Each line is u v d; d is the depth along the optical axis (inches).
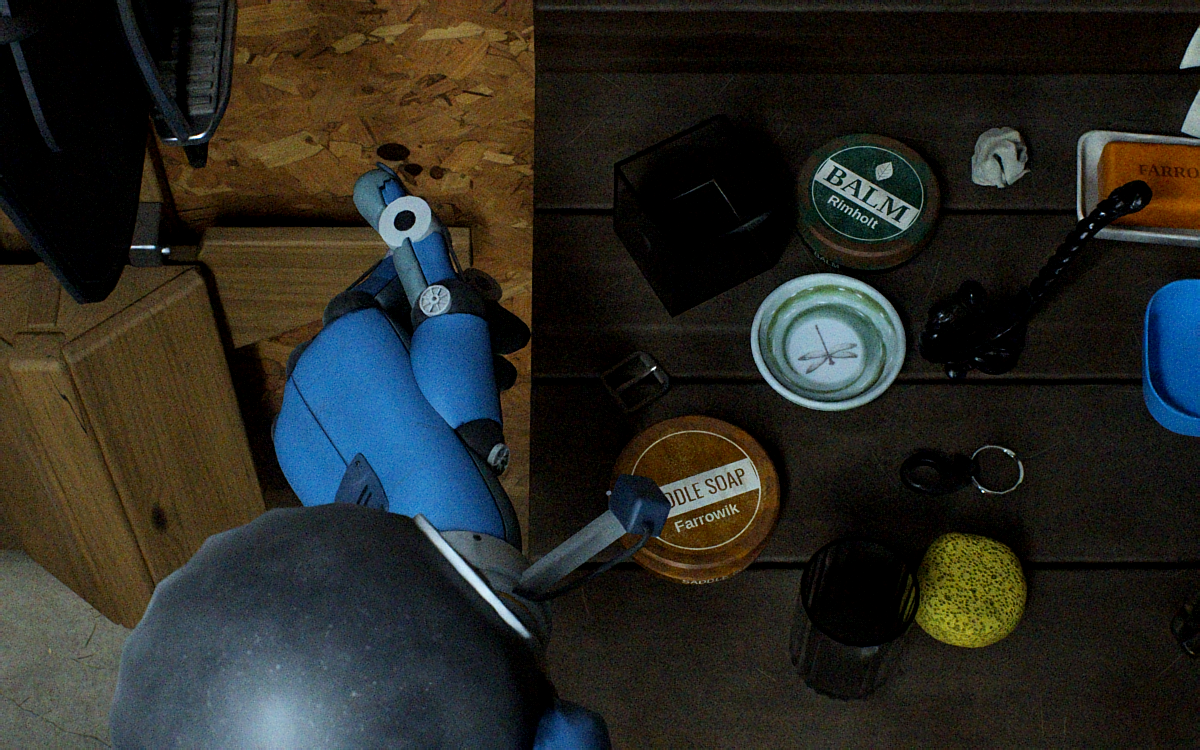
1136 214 57.59
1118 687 52.62
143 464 71.07
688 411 55.87
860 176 57.82
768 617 53.36
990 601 52.06
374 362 43.48
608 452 55.33
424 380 43.24
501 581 40.50
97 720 87.40
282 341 75.12
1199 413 55.68
